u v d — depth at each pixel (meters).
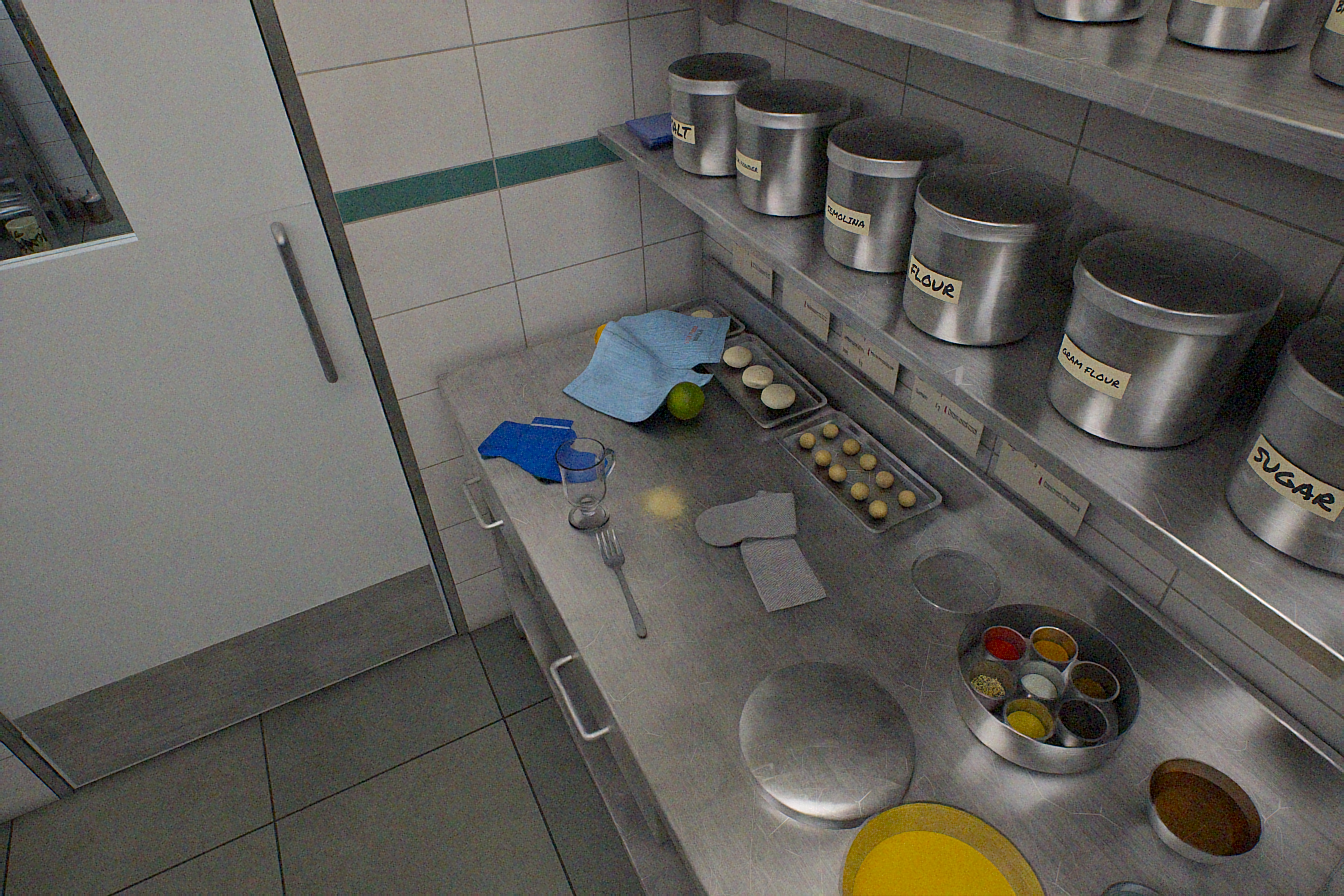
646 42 1.560
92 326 1.401
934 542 1.281
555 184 1.636
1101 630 1.117
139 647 1.801
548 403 1.611
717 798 0.978
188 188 1.351
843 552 1.273
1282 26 0.600
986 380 0.866
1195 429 0.754
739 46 1.488
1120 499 0.721
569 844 1.794
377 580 2.006
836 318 1.489
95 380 1.451
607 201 1.710
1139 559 1.048
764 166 1.157
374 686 2.131
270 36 1.283
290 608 1.932
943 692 1.075
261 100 1.329
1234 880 0.883
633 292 1.869
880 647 1.134
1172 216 0.865
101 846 1.837
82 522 1.585
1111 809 0.947
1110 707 1.044
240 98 1.314
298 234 1.471
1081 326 0.753
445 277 1.639
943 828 0.888
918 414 1.335
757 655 1.133
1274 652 0.920
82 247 1.364
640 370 1.653
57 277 1.337
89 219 4.611
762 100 1.136
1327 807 0.899
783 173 1.152
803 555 1.267
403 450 1.825
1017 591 1.199
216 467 1.648
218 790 1.928
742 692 1.089
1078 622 1.075
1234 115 0.536
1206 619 0.987
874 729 1.013
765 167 1.157
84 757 1.897
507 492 1.415
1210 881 0.883
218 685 1.960
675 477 1.426
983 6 0.771
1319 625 0.610
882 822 0.880
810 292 1.059
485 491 1.597
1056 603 1.179
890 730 1.012
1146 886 0.850
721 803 0.973
